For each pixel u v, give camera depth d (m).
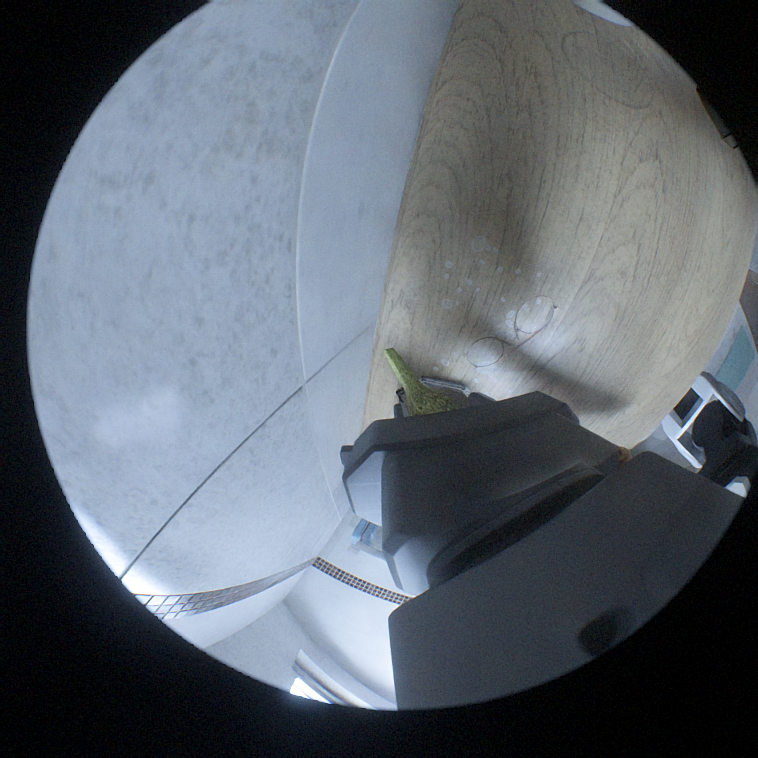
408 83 0.087
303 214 0.087
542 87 0.072
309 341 0.137
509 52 0.060
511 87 0.083
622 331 0.133
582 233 0.121
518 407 0.088
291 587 0.390
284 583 0.281
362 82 0.062
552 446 0.057
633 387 0.143
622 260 0.111
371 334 0.244
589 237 0.119
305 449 0.186
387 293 0.218
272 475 0.137
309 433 0.184
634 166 0.069
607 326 0.139
